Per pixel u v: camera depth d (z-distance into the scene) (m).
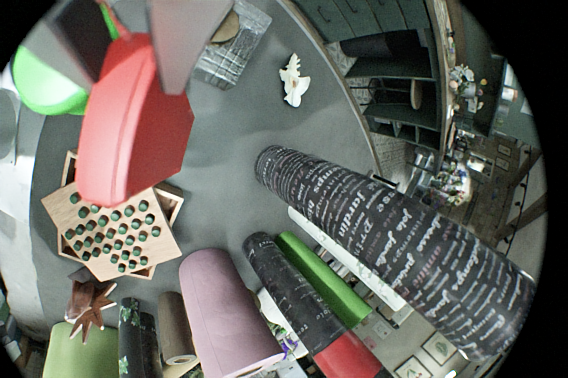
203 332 0.157
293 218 0.307
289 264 0.241
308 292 0.195
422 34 0.415
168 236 0.183
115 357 0.195
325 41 0.910
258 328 0.166
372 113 1.374
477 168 2.265
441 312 0.051
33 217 0.106
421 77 0.608
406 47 0.713
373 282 0.166
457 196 2.630
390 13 0.371
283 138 0.240
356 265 0.189
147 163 0.059
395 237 0.084
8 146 0.075
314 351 0.142
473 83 0.441
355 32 0.646
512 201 1.291
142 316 0.259
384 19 0.430
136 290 0.240
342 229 0.120
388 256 0.086
